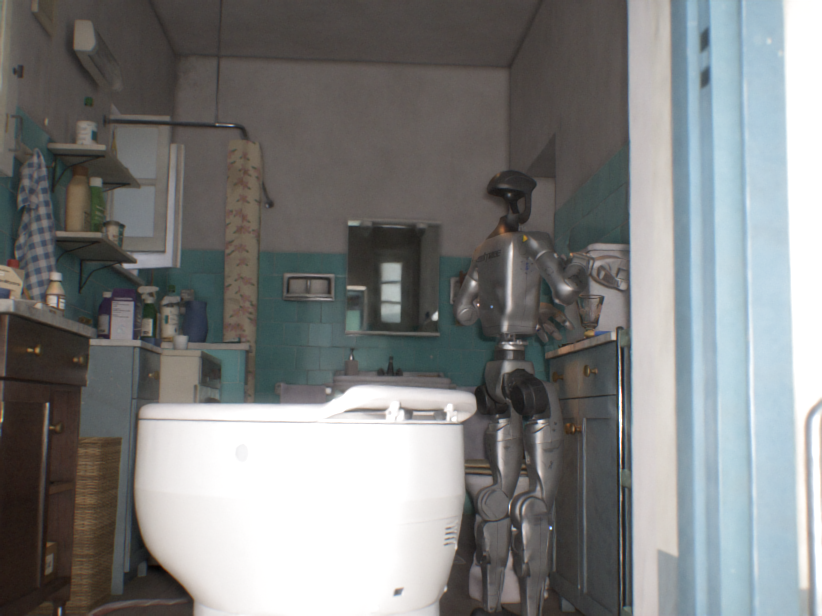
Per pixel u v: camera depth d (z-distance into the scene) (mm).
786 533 1061
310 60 6505
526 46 5983
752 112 1110
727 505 1072
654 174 1442
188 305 4477
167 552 1674
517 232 2764
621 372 2365
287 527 1528
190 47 6315
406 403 1628
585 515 2720
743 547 1068
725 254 1102
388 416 1584
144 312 4472
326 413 1511
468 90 6556
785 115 1112
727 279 1099
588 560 2685
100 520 2986
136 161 4783
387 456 1559
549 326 3170
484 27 5921
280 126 6444
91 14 4353
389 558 1553
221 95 6440
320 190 6417
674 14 1260
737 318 1095
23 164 3444
